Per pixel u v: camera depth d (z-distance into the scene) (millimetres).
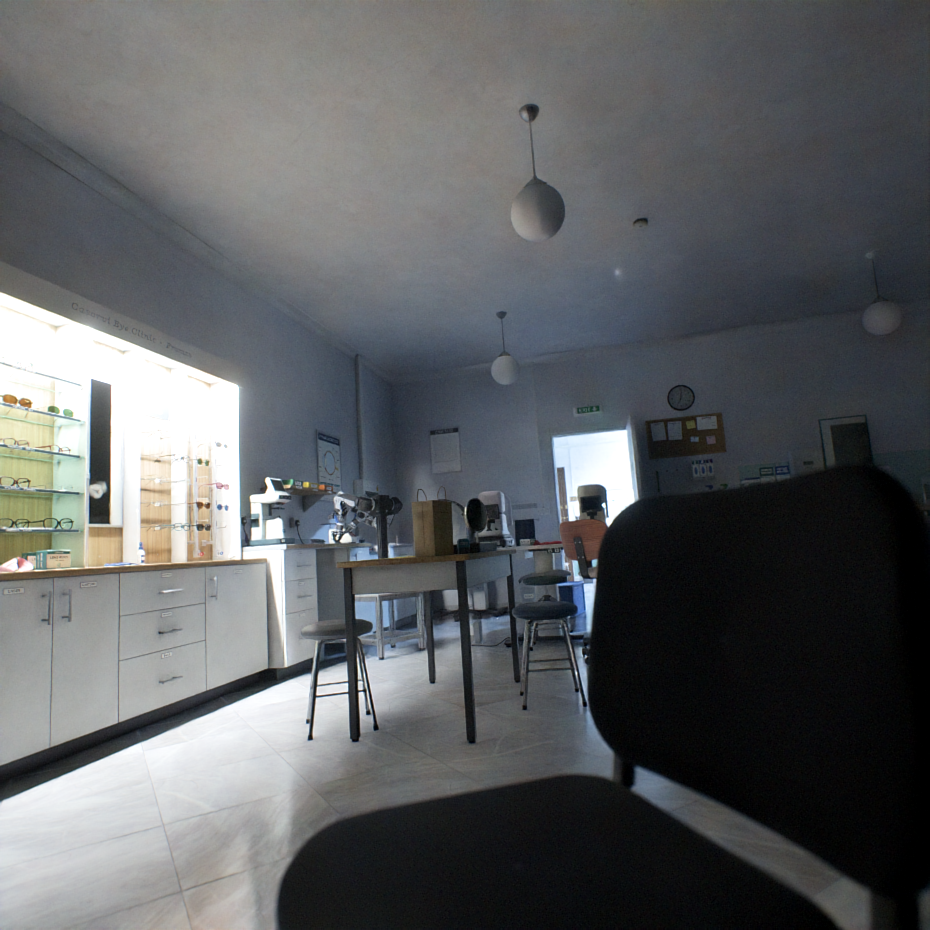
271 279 4936
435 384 7788
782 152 3713
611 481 11204
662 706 745
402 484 7752
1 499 2765
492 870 558
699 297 5913
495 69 2917
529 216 3026
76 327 3093
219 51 2710
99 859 1650
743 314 6460
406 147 3437
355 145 3391
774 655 601
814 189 4146
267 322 5161
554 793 718
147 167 3460
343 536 5250
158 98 2958
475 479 7516
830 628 536
